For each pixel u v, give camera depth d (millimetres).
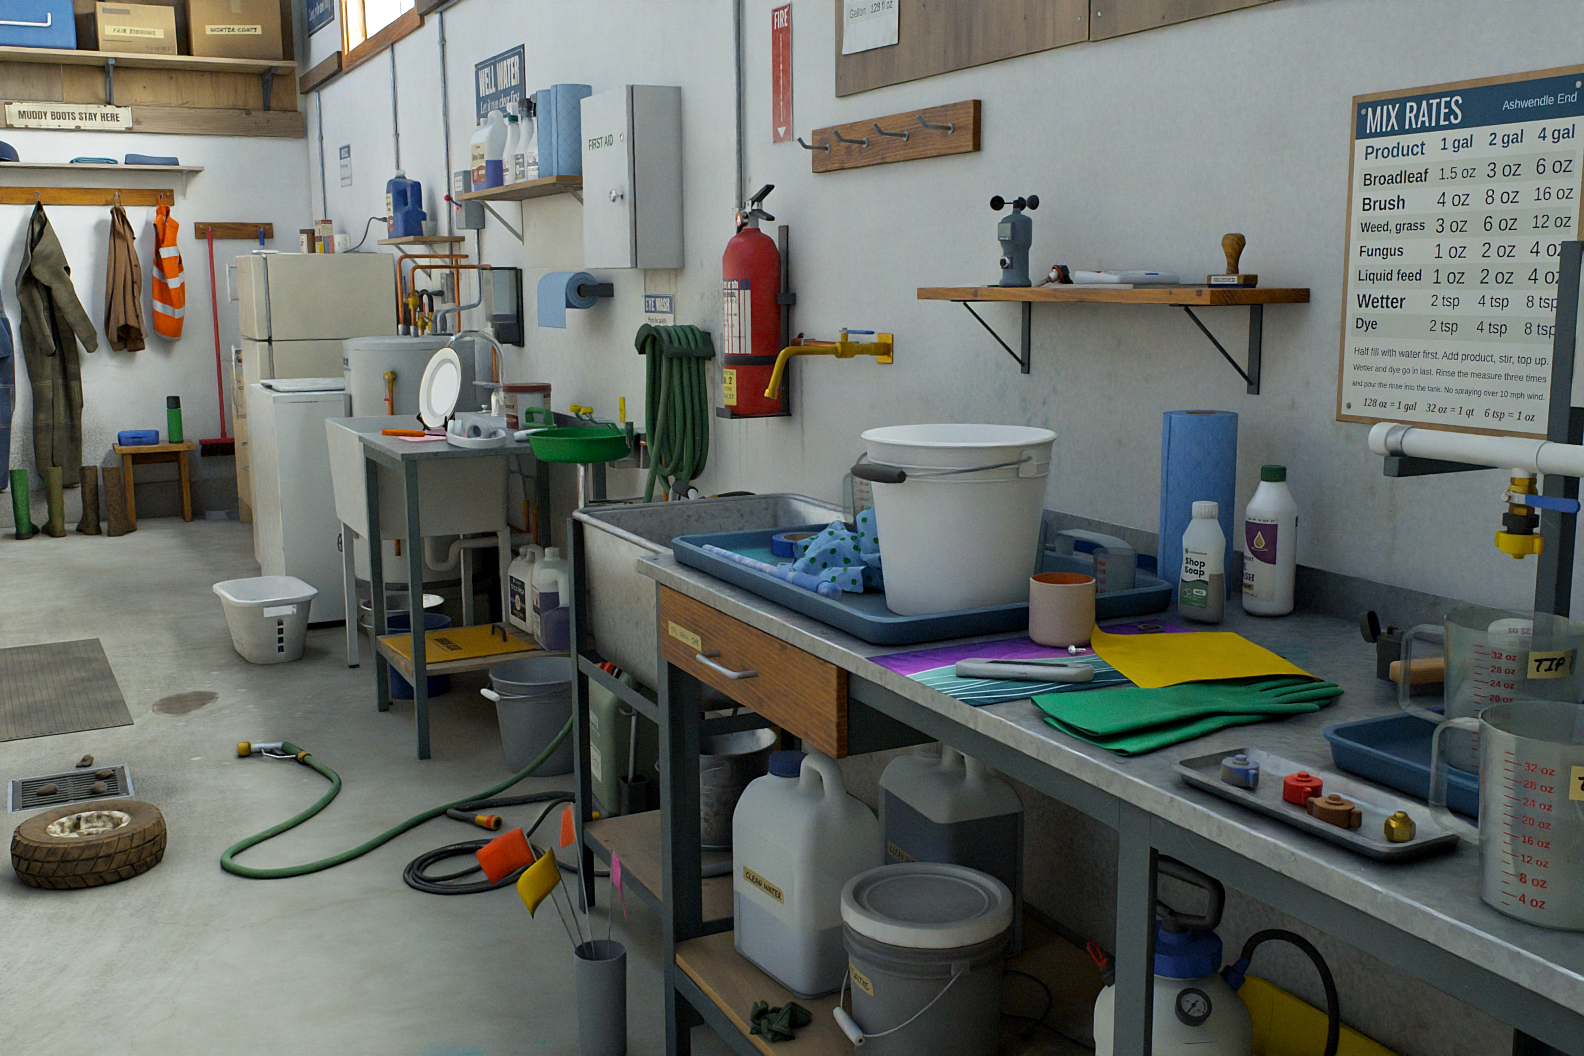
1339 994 2129
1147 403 2395
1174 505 2112
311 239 8308
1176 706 1577
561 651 4530
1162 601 2058
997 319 2745
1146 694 1611
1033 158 2610
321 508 5863
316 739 4515
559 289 4509
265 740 4509
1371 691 1668
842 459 3315
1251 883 1296
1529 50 1748
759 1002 2398
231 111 8653
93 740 4522
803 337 3426
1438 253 1876
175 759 4336
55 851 3387
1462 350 1856
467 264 5956
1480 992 1093
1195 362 2289
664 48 4020
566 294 4465
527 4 5025
